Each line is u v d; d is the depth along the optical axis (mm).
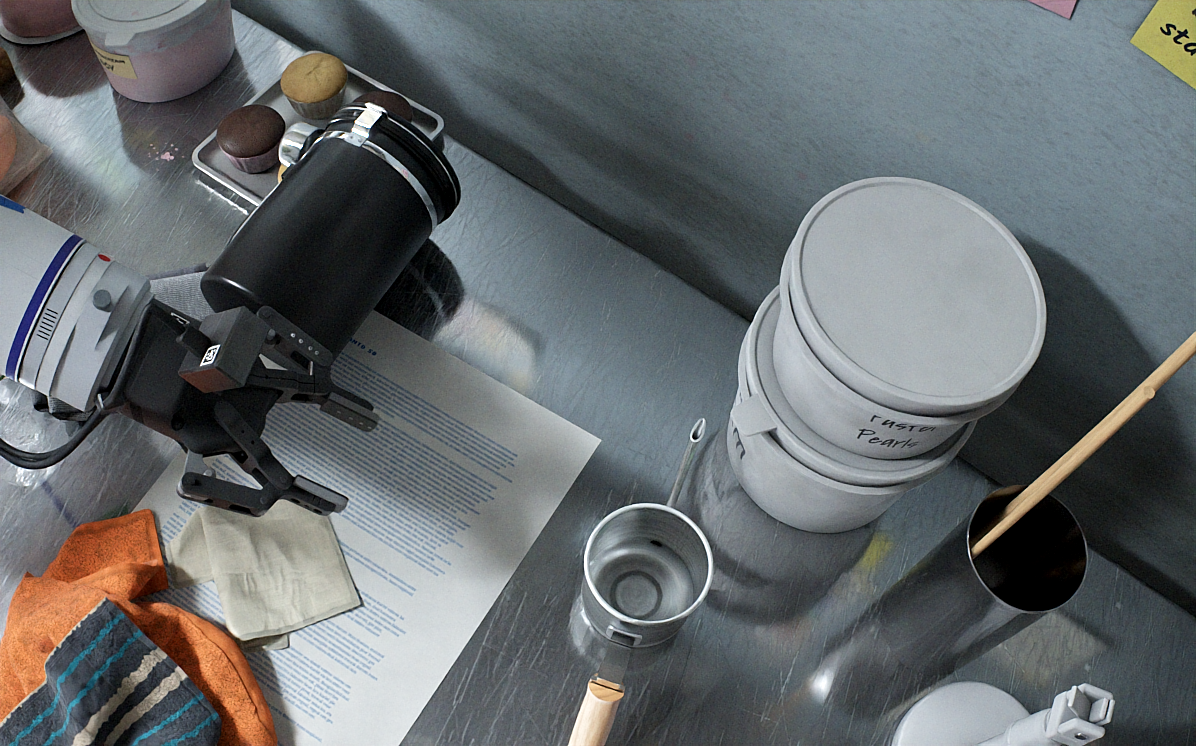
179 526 792
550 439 860
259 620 756
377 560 797
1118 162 682
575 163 1085
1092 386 858
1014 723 665
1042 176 736
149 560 772
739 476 850
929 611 720
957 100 735
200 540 785
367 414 687
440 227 952
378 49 1143
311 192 790
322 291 775
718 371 906
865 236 677
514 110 1079
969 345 644
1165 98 619
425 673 759
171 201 941
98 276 584
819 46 778
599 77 961
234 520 788
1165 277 725
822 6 747
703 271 1090
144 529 783
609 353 905
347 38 1163
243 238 780
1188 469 849
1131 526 954
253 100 987
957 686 767
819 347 638
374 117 814
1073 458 518
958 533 681
